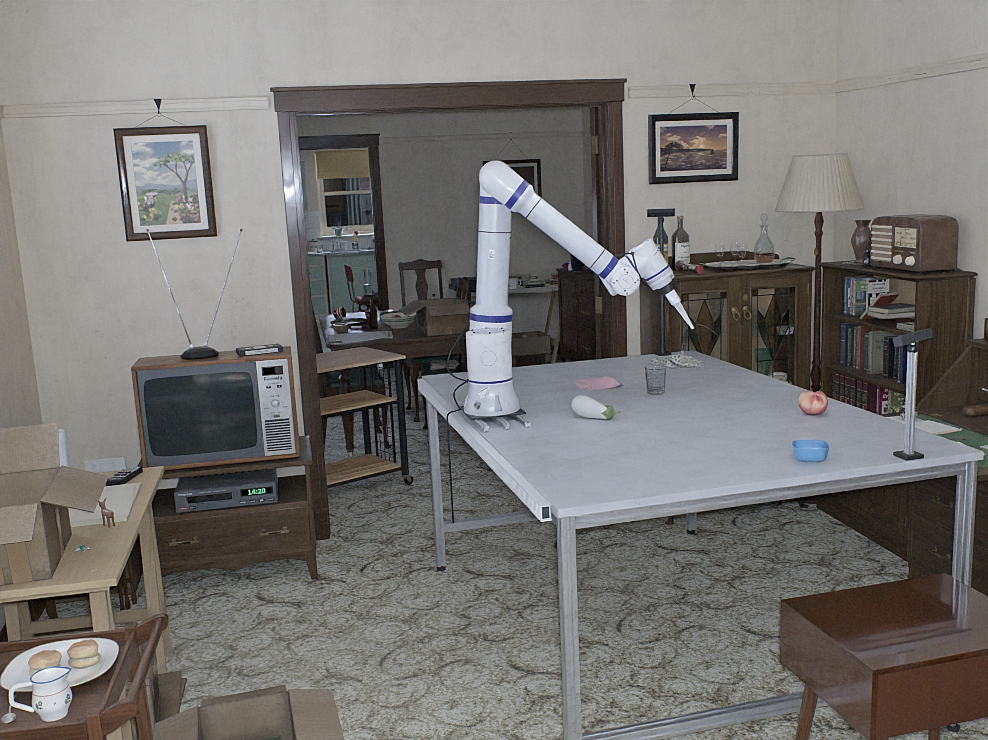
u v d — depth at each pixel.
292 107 4.497
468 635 3.803
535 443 3.134
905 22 4.468
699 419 3.340
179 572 4.563
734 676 3.402
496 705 3.286
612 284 3.407
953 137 4.218
